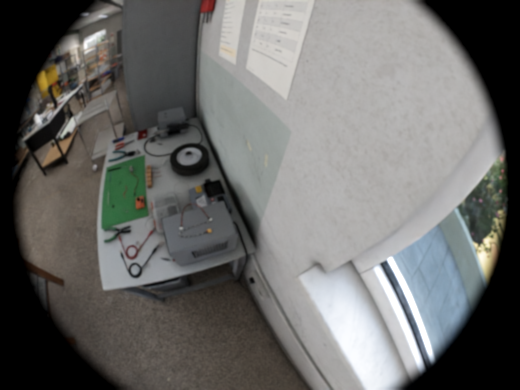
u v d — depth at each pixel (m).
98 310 0.758
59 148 1.310
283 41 0.267
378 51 0.130
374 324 0.263
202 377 0.675
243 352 0.894
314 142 0.296
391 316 0.245
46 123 0.901
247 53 0.400
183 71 0.967
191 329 0.949
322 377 0.426
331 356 0.366
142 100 0.969
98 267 1.011
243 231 0.739
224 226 0.568
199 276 1.236
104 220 0.623
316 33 0.196
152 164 0.881
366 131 0.197
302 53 0.243
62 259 0.854
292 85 0.298
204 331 0.961
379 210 0.207
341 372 0.311
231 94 0.578
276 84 0.338
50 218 1.022
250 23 0.333
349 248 0.273
